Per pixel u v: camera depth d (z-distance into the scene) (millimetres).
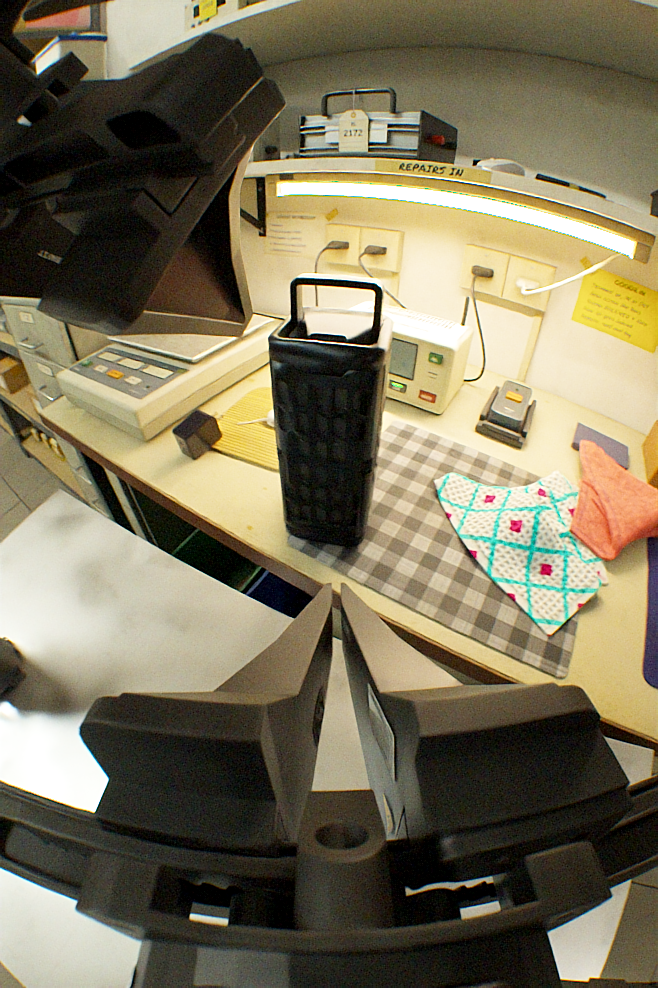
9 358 1395
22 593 347
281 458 356
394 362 580
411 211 614
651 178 349
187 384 550
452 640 344
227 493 472
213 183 50
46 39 397
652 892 518
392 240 648
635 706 281
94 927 145
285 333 293
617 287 500
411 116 348
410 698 51
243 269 103
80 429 573
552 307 595
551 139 399
